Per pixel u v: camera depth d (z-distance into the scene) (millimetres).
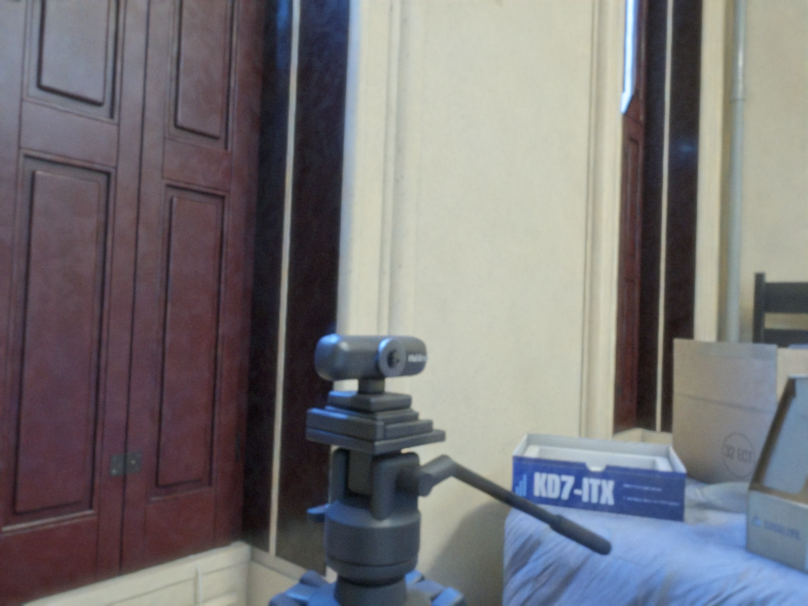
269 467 1015
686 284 2343
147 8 912
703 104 2337
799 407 691
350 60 943
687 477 1101
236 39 1029
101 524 870
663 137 2422
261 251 1055
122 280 889
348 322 924
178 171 952
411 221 1003
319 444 942
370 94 963
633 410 2397
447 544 1149
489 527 1257
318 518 421
